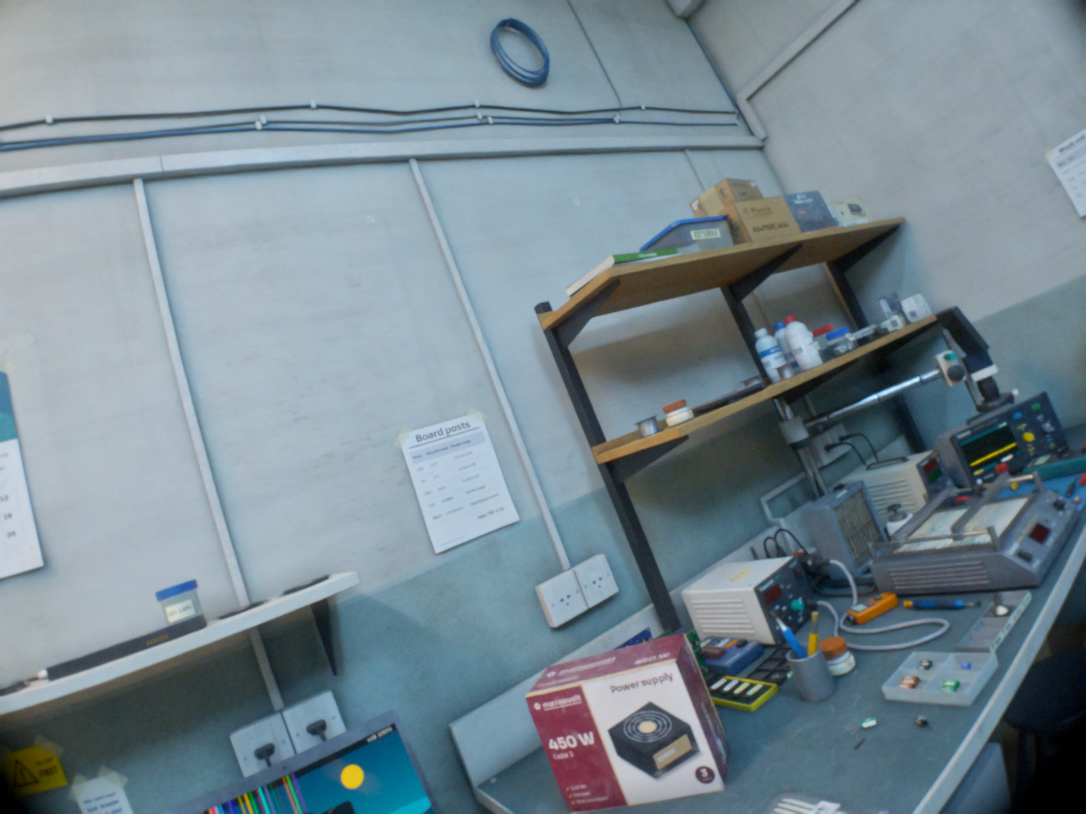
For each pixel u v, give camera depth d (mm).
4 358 888
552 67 1779
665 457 1439
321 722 881
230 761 841
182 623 731
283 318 1135
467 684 1047
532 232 1503
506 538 1182
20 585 795
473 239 1410
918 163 1723
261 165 1211
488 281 1386
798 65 1970
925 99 1657
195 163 1138
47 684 622
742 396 1179
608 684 768
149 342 1008
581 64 1851
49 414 895
